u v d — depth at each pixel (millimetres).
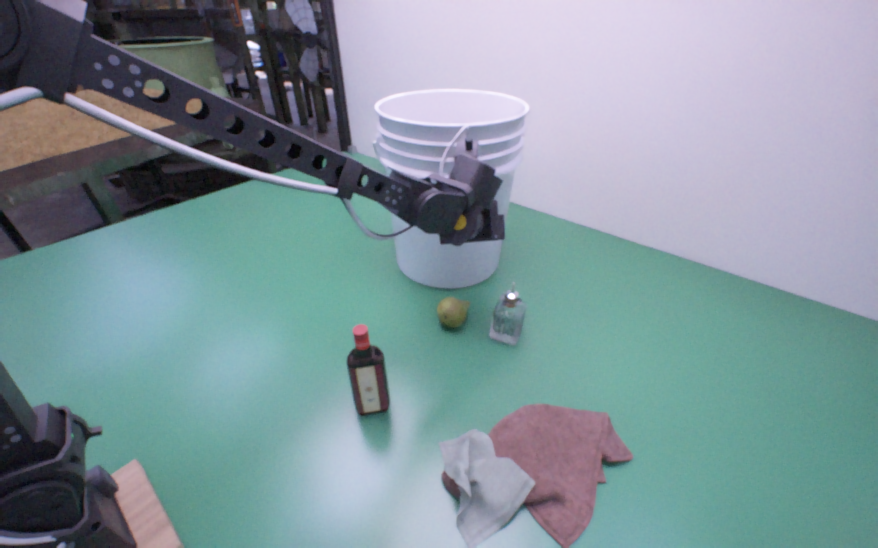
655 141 864
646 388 626
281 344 711
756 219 807
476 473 476
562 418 550
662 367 661
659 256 947
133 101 263
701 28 727
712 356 681
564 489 484
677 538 451
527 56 965
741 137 762
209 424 577
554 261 931
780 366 661
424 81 1213
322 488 500
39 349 704
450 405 601
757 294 823
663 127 842
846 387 625
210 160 291
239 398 614
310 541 451
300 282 867
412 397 614
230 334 733
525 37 947
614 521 466
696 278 871
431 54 1150
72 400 613
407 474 514
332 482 506
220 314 780
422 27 1127
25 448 326
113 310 792
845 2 602
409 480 508
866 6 591
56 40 216
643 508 478
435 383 636
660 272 891
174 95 275
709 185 835
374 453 538
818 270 778
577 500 479
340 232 1054
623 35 813
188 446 548
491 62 1036
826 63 644
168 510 479
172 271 906
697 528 460
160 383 639
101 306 802
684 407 596
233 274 894
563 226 1075
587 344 706
